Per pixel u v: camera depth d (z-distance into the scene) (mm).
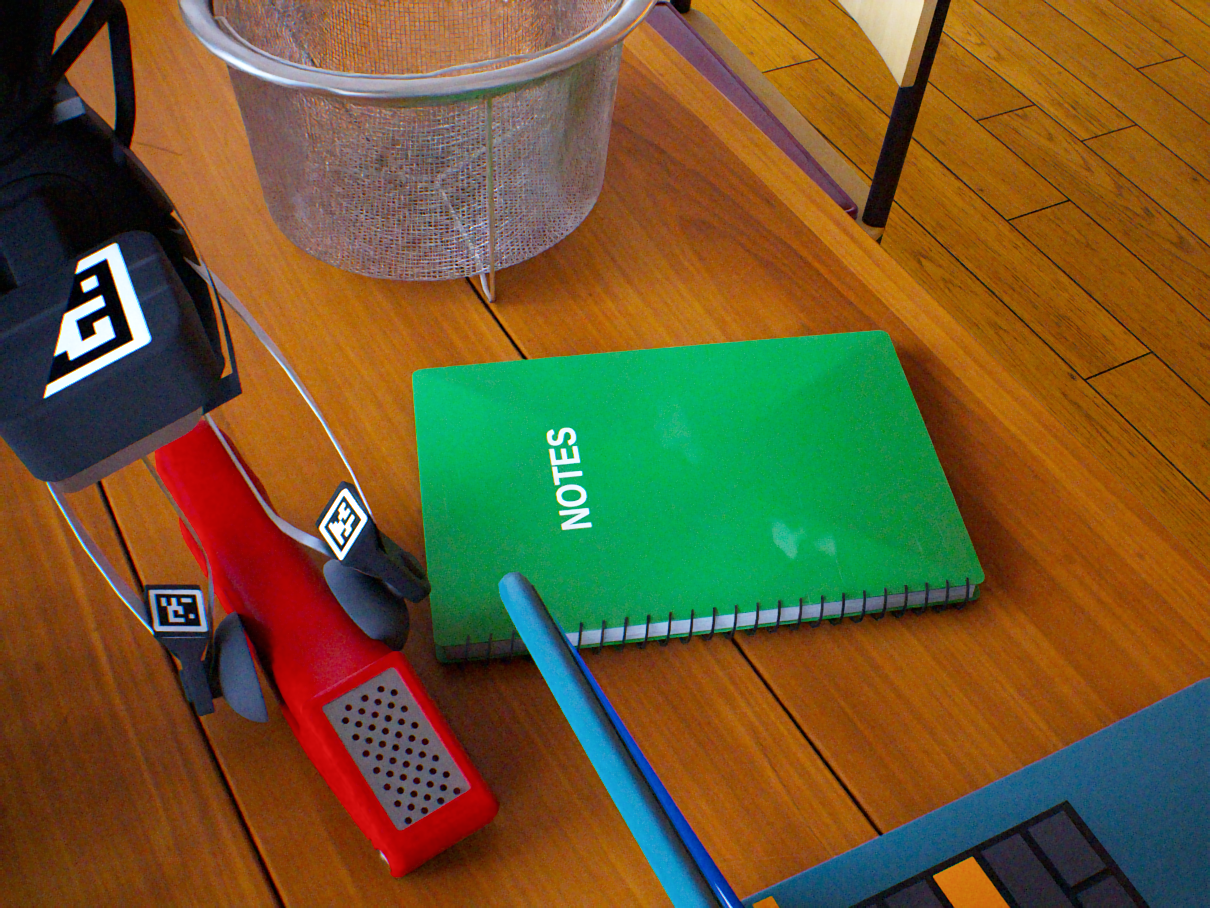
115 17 363
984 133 2192
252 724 528
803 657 576
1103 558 627
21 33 324
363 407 644
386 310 688
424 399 634
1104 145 2207
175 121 777
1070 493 651
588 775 530
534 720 544
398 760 484
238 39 610
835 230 763
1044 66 2348
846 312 719
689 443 632
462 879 496
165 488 458
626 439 630
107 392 335
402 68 780
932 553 604
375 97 581
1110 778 530
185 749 517
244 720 528
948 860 501
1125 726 546
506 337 684
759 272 733
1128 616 607
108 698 527
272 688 528
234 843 494
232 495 534
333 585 507
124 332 339
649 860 259
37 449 335
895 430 650
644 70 850
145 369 337
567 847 509
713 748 544
